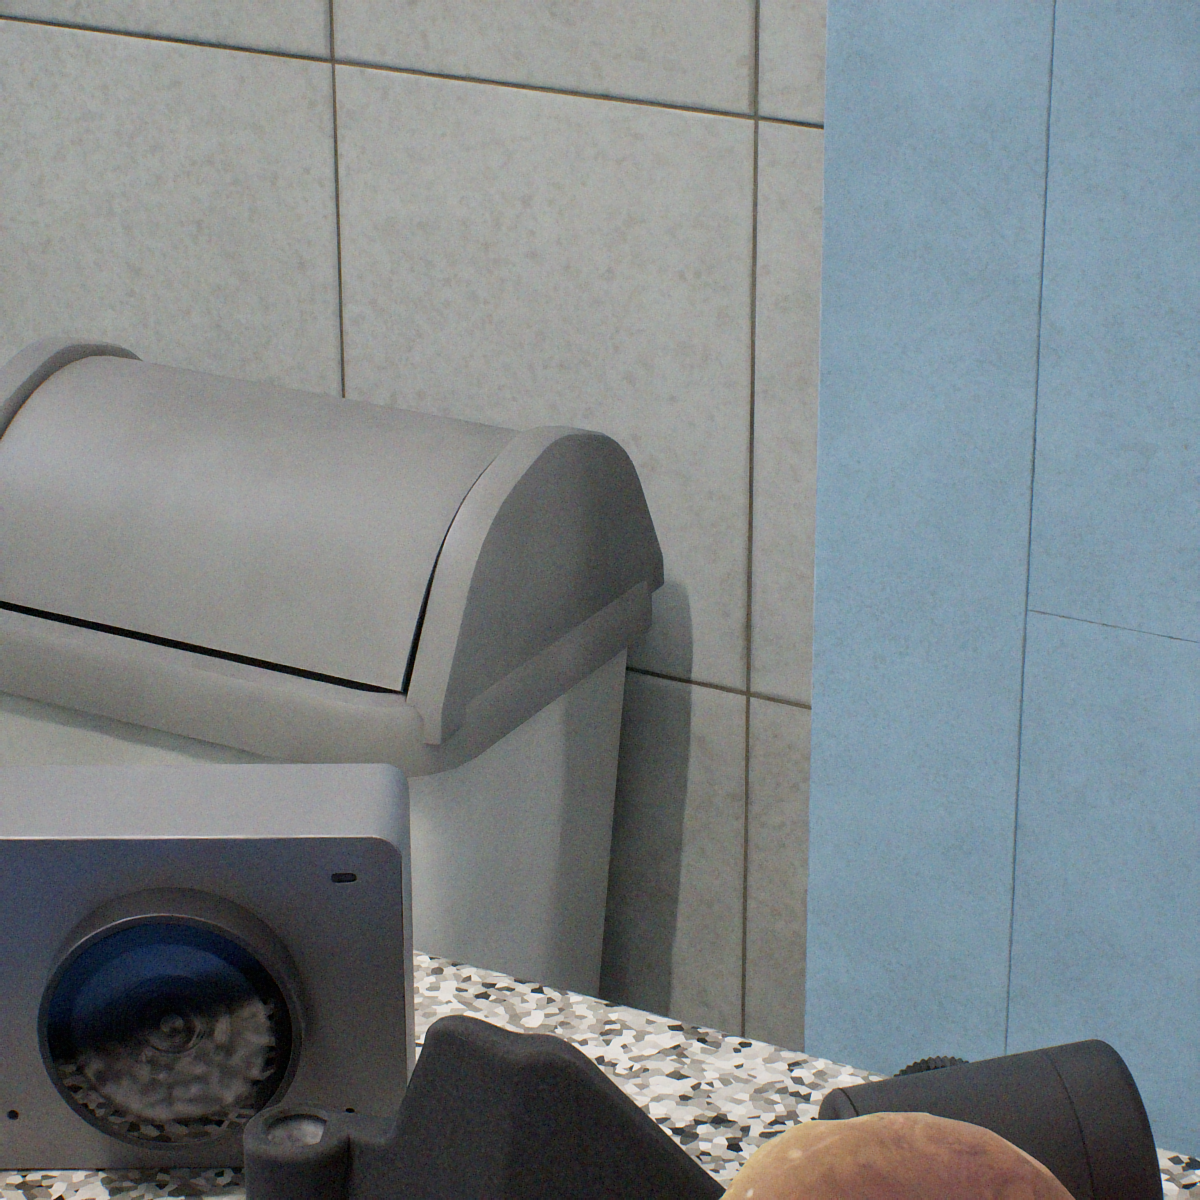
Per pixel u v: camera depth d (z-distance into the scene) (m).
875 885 1.690
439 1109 0.424
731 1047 0.498
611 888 1.977
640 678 1.920
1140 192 1.507
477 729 1.687
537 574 1.714
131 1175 0.467
